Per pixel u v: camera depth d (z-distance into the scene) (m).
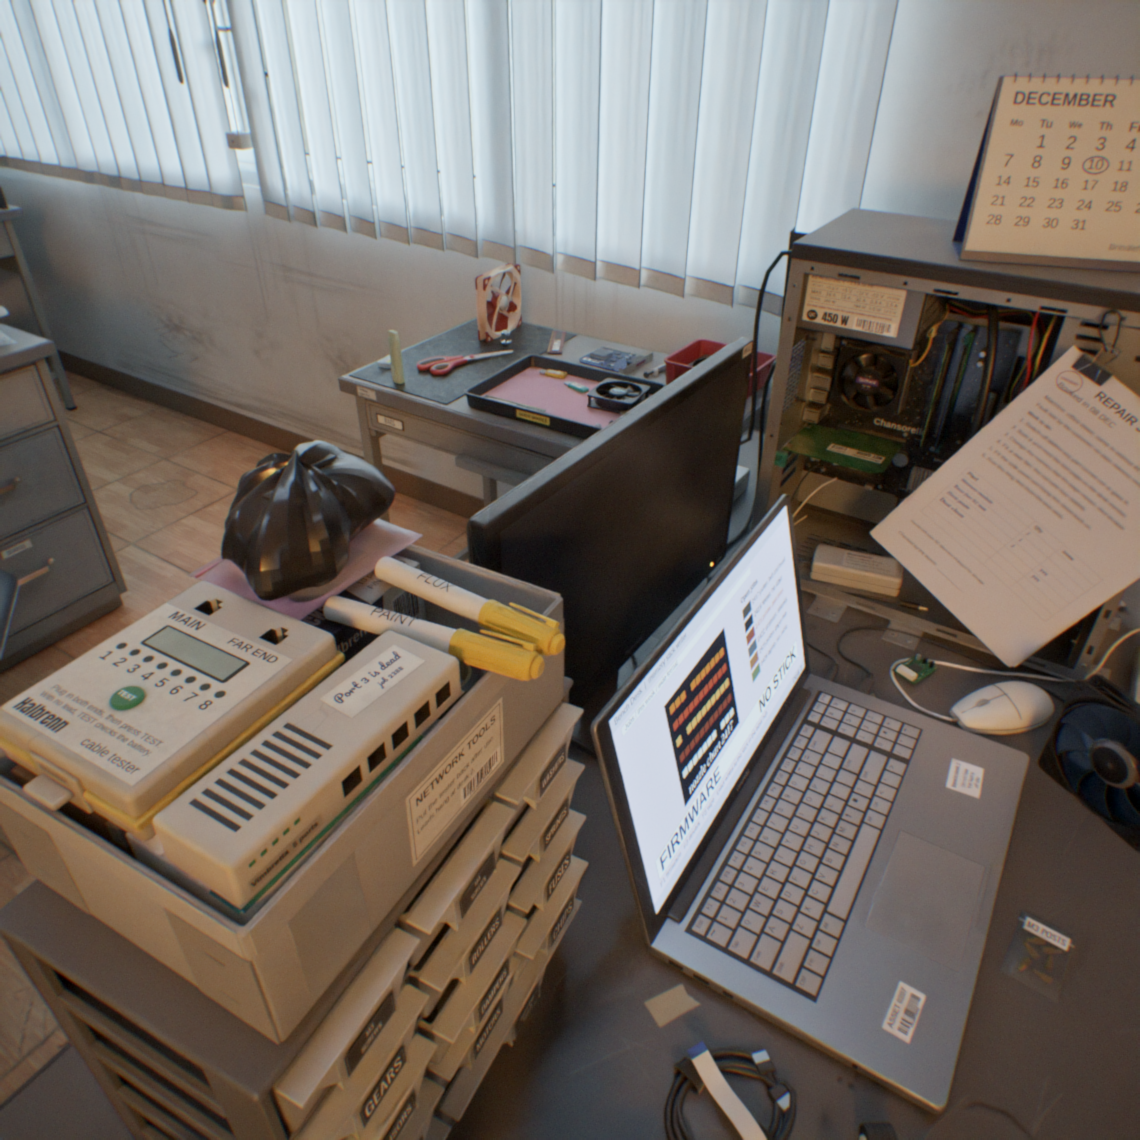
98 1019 0.437
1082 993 0.680
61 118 2.786
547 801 0.567
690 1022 0.661
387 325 2.510
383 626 0.467
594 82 1.736
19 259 3.049
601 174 1.842
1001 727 0.907
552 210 1.920
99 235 3.108
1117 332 0.776
